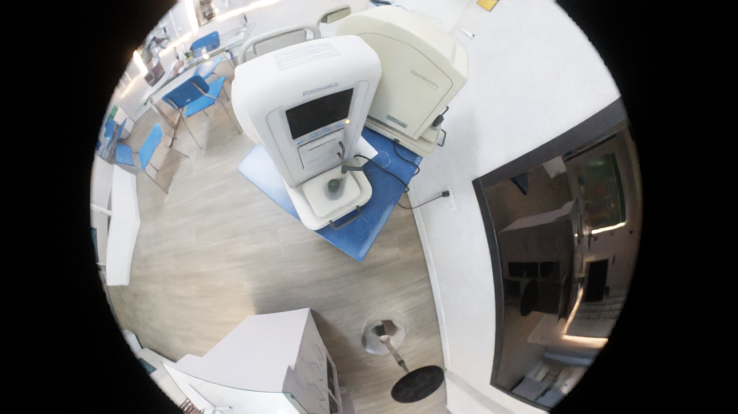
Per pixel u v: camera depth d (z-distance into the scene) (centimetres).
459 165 86.3
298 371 41.0
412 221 145.2
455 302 107.3
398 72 40.9
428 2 126.0
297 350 52.3
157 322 54.4
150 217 84.6
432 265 131.2
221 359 34.5
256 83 17.0
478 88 57.0
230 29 95.4
